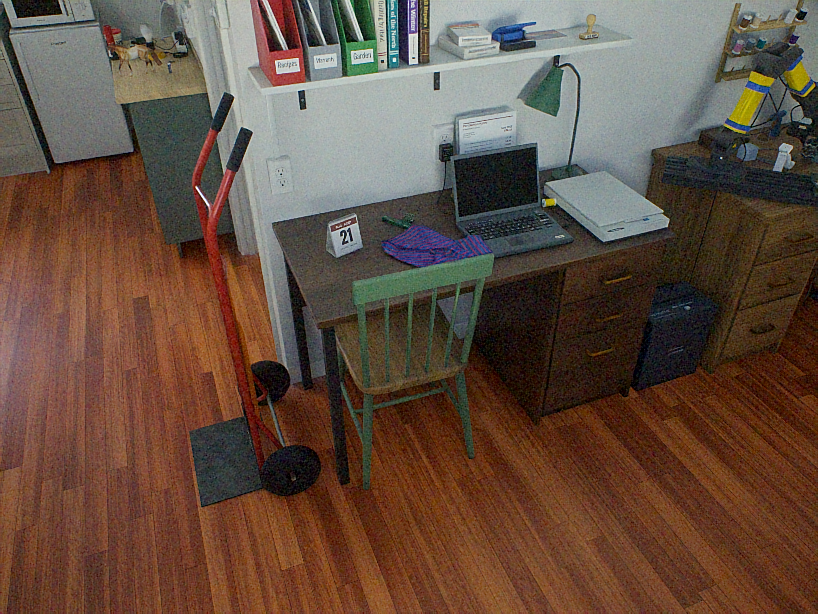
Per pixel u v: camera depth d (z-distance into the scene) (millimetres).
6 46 3853
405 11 1828
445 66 1920
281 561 2022
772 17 2521
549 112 2182
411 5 1806
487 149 2266
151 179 3138
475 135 2226
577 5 2192
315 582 1966
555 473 2279
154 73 3142
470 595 1927
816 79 2793
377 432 2440
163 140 3058
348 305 1838
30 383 2674
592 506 2169
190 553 2048
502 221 2163
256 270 3320
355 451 2368
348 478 2240
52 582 1976
